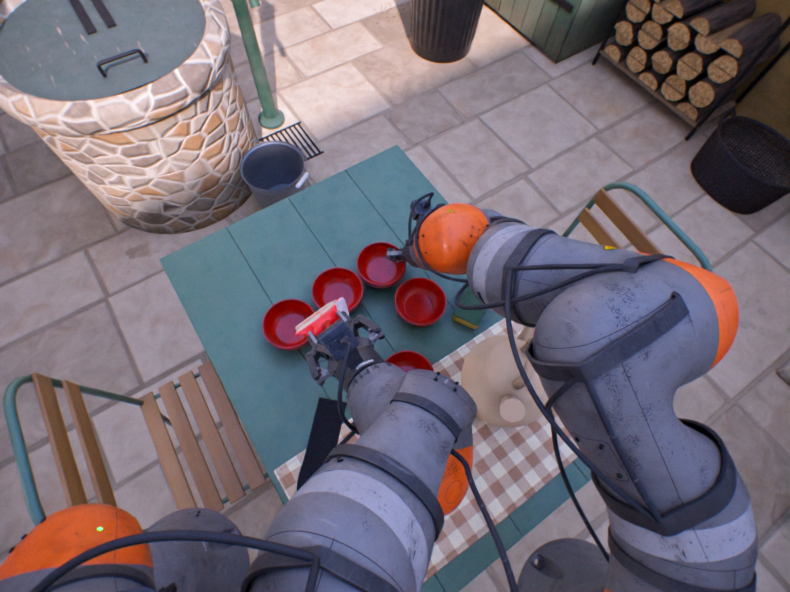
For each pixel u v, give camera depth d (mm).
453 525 866
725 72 2061
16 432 768
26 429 1624
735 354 1844
